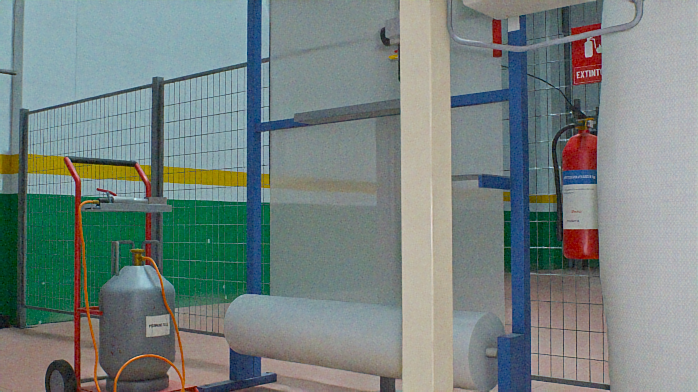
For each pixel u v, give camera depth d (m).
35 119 5.548
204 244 6.980
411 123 1.356
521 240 2.524
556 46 12.882
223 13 7.246
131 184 6.377
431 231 1.321
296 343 2.899
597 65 2.594
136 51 6.454
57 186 5.673
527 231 2.543
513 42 2.565
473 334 2.425
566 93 13.322
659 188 1.275
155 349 2.838
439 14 1.362
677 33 1.264
